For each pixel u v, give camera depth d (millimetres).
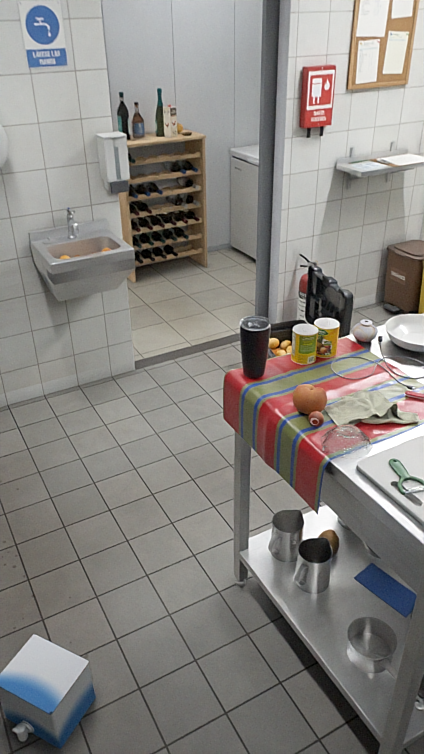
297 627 1878
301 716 1832
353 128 3564
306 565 1931
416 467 1409
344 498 1523
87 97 2783
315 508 1541
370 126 3616
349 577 2037
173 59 4420
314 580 1951
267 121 3414
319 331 1837
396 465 1401
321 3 3118
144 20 4202
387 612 1918
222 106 4759
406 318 2015
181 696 1891
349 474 1411
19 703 1734
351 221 3882
